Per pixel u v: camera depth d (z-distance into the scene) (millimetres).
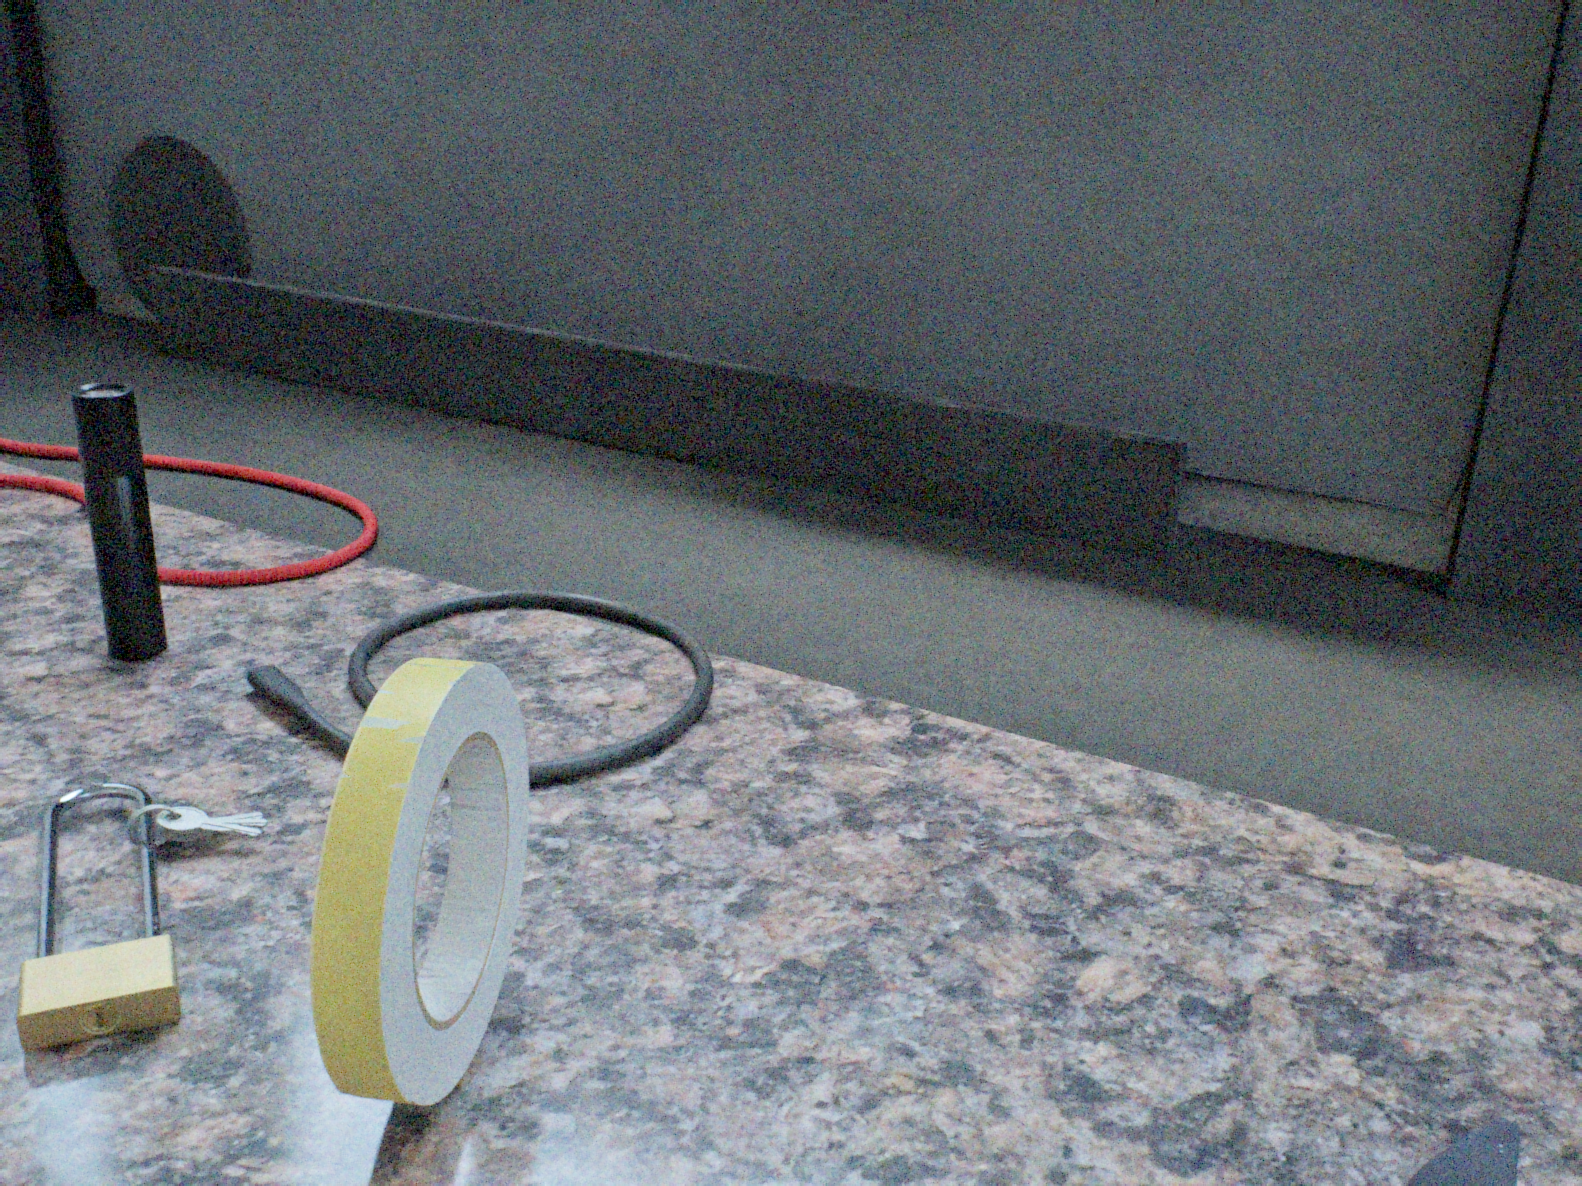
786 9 935
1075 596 825
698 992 488
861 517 929
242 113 1172
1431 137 792
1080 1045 470
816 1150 425
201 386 1144
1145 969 507
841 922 525
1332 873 564
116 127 1243
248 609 750
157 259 1260
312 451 984
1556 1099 455
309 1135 424
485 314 1121
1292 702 697
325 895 375
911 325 963
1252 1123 441
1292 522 917
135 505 670
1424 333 823
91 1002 453
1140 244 880
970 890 546
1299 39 806
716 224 1006
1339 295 838
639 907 529
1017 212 908
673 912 527
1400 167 803
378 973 374
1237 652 765
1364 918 538
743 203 991
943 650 736
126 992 457
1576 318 767
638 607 771
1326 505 905
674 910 529
